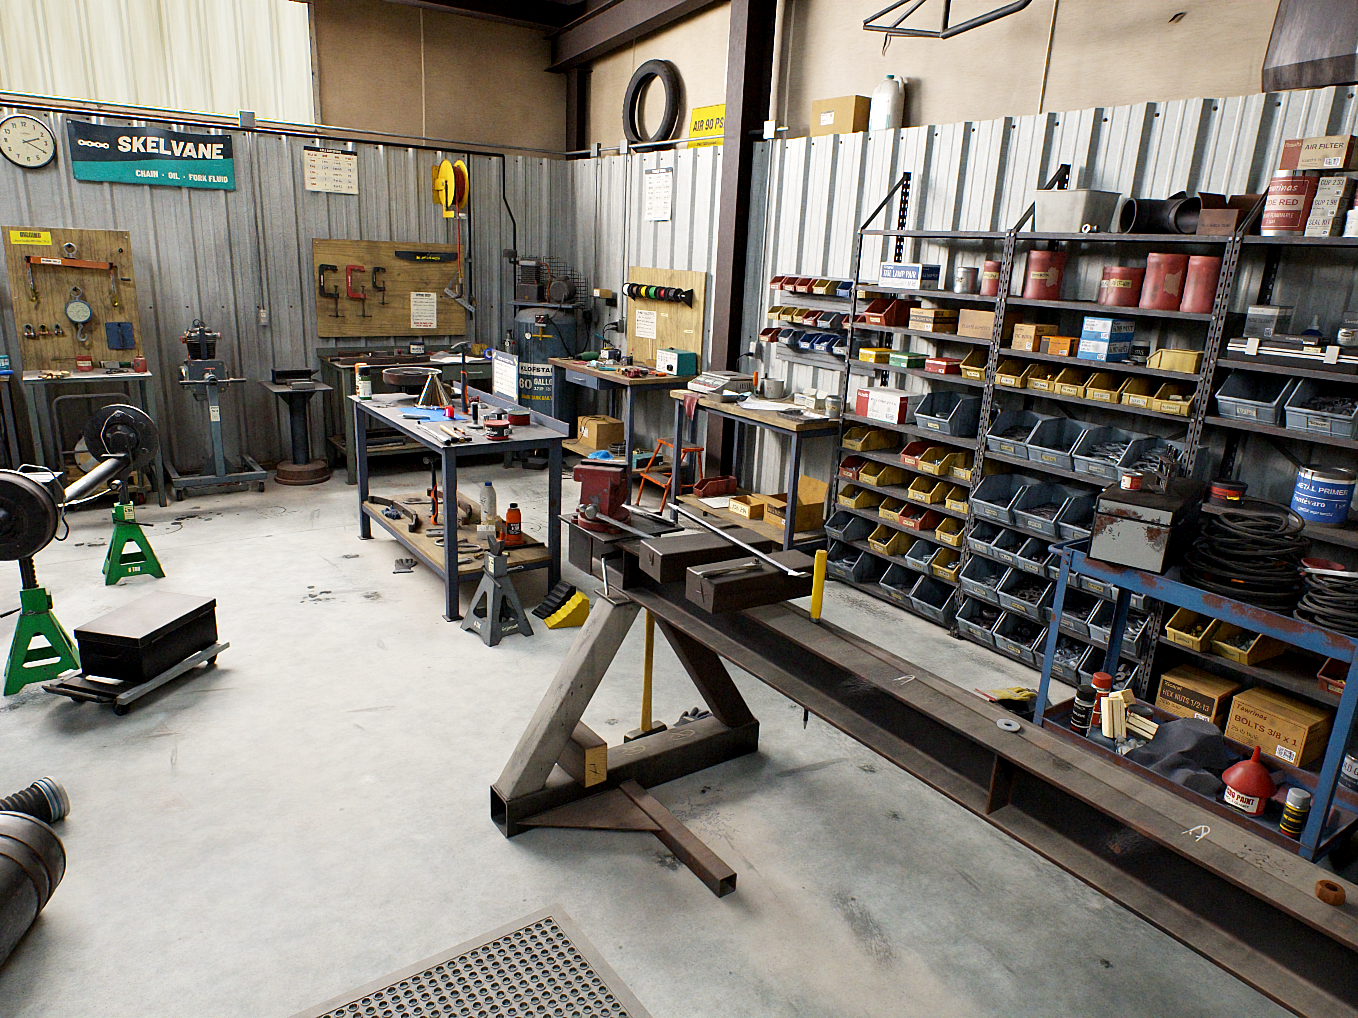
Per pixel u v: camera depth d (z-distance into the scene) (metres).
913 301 4.657
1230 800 2.867
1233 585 2.826
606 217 7.257
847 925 2.500
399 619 4.350
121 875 2.561
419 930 2.410
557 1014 2.168
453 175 6.796
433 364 6.731
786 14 5.589
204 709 3.460
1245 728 3.404
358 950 2.333
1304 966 1.405
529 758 2.782
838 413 5.019
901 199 4.737
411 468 7.170
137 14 5.880
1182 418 3.416
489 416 4.788
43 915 2.401
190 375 6.011
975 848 2.853
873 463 4.867
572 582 4.926
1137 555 2.886
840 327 5.151
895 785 3.173
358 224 6.836
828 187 5.240
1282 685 3.244
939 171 4.632
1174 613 3.750
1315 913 1.336
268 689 3.632
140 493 5.924
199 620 3.702
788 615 2.342
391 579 4.848
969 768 1.899
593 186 7.368
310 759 3.165
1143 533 2.862
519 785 2.779
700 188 6.262
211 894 2.505
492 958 2.328
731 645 2.507
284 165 6.470
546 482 6.941
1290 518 3.244
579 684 2.811
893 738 2.061
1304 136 3.311
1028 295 3.910
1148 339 3.865
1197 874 1.527
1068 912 2.590
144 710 3.433
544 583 4.893
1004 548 4.113
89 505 5.864
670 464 6.625
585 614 4.368
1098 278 4.012
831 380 5.447
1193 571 2.923
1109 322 3.616
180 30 6.031
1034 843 1.712
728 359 6.081
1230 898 1.486
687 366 6.406
